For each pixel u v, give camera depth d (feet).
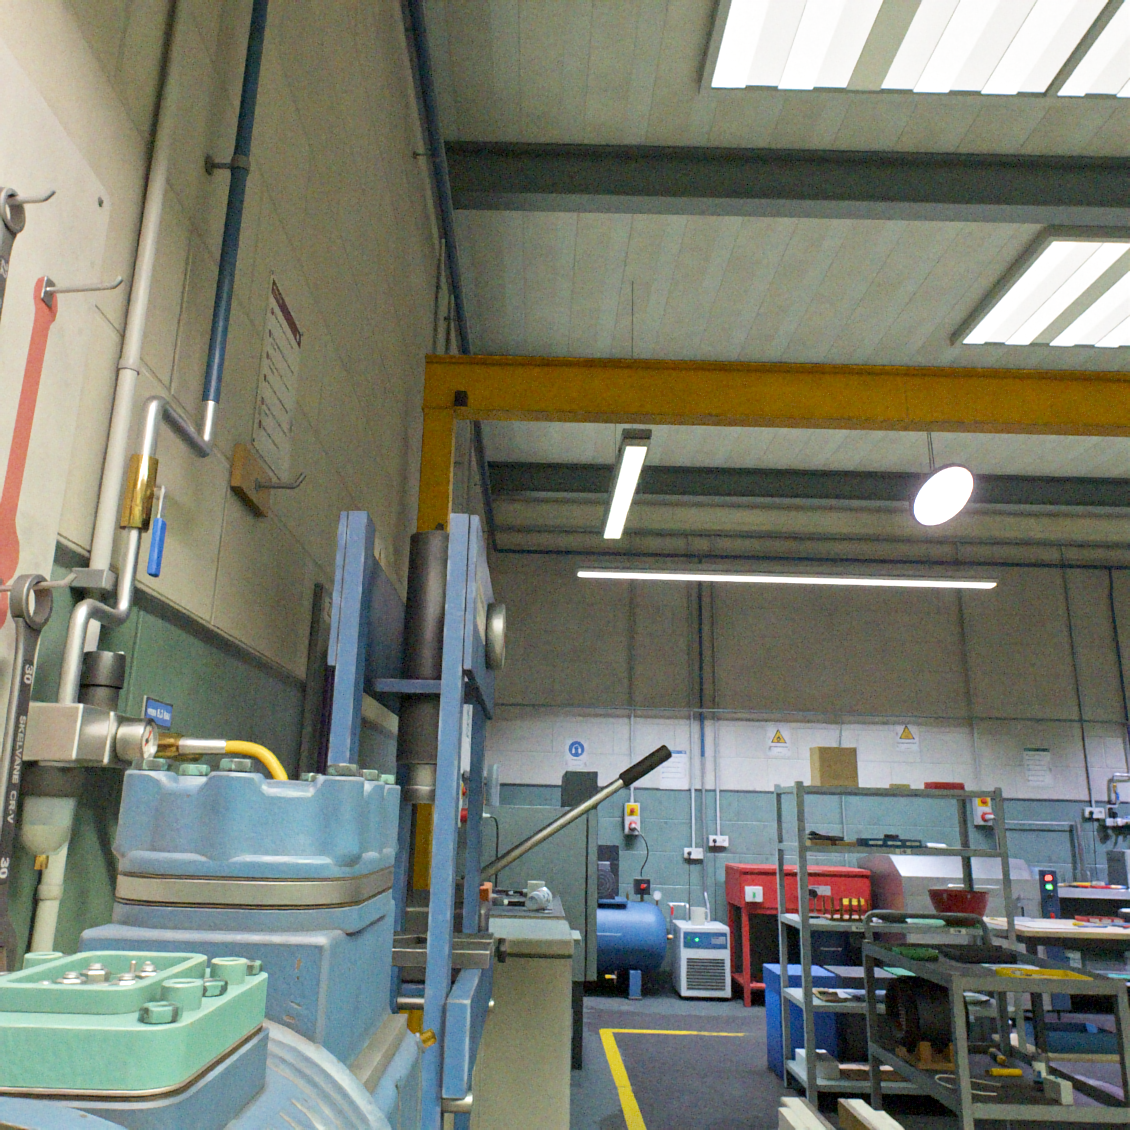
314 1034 1.243
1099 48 10.929
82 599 3.298
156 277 3.845
